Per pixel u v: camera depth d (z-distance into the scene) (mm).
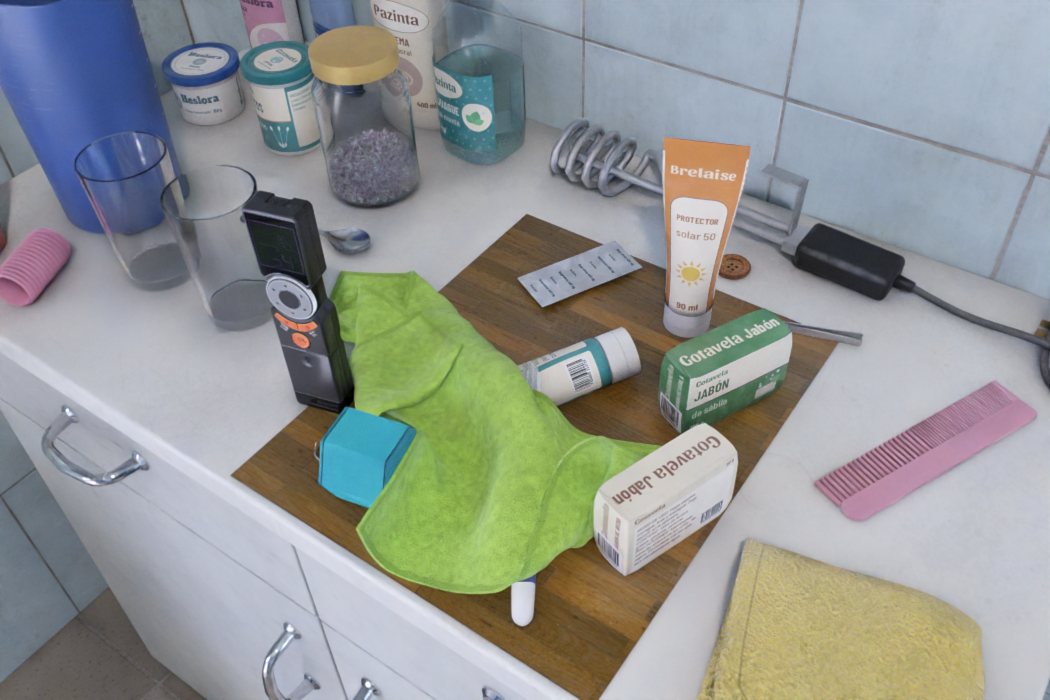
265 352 760
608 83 911
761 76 812
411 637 696
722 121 862
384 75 810
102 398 729
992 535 622
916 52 725
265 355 757
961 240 795
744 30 796
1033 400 702
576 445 620
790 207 874
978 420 686
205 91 972
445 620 589
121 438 823
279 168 941
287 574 779
